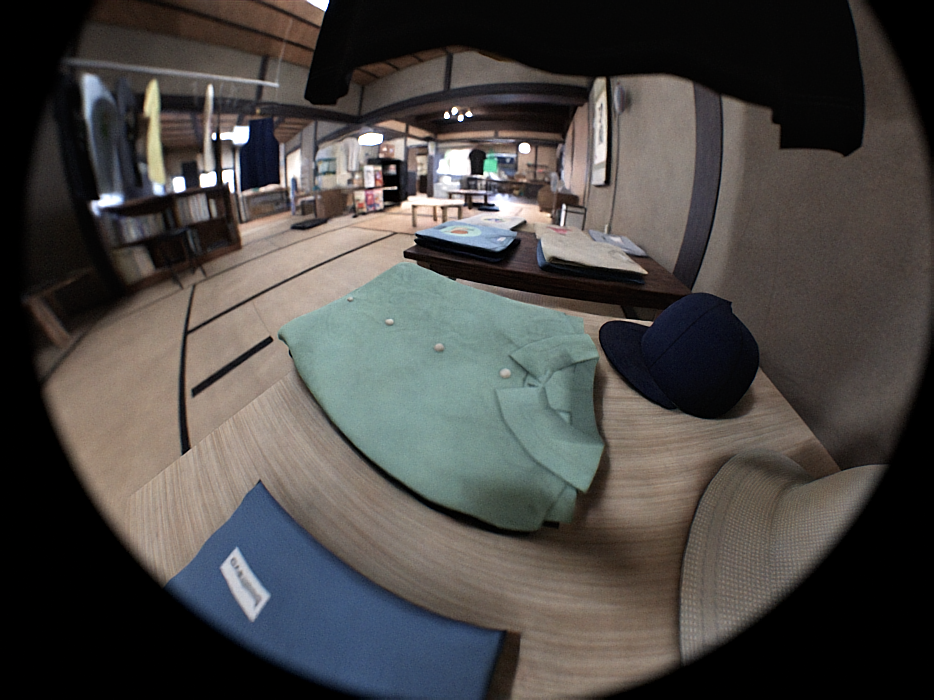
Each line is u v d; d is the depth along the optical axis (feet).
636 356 0.588
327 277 3.074
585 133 6.571
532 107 10.918
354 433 0.259
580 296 1.427
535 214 11.446
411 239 5.601
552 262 1.421
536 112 10.970
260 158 2.960
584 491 0.167
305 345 0.428
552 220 9.060
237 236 3.704
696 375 0.309
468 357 0.576
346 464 0.238
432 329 0.689
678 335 0.438
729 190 0.686
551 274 1.417
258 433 0.177
